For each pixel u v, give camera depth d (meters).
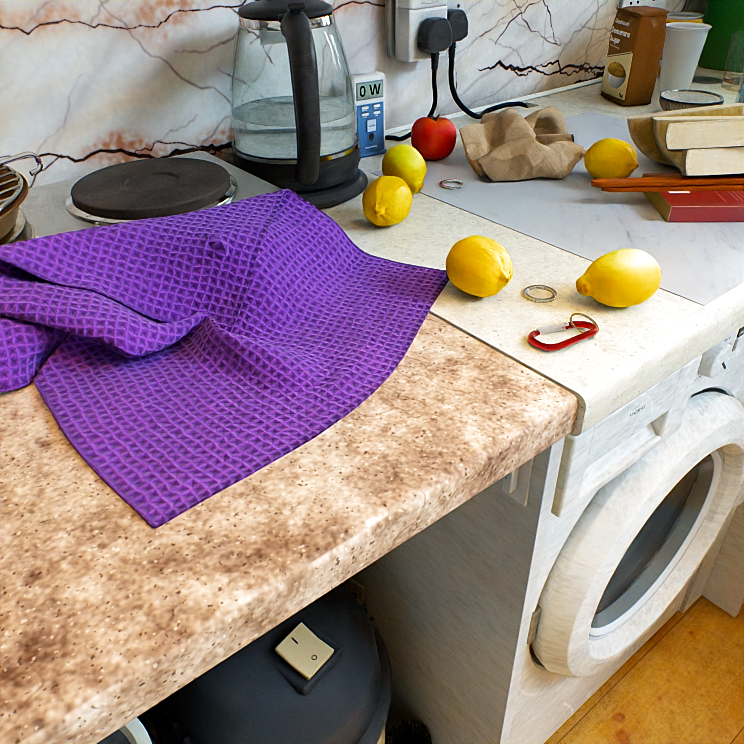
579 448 0.615
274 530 0.402
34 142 0.758
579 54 1.271
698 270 0.664
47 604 0.362
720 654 1.322
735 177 0.788
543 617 0.850
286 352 0.533
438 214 0.793
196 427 0.478
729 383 0.942
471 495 0.465
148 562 0.384
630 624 1.054
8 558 0.388
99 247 0.567
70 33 0.734
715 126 0.765
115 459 0.452
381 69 1.007
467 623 0.810
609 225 0.757
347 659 0.794
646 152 0.909
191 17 0.806
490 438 0.468
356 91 0.922
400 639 0.984
